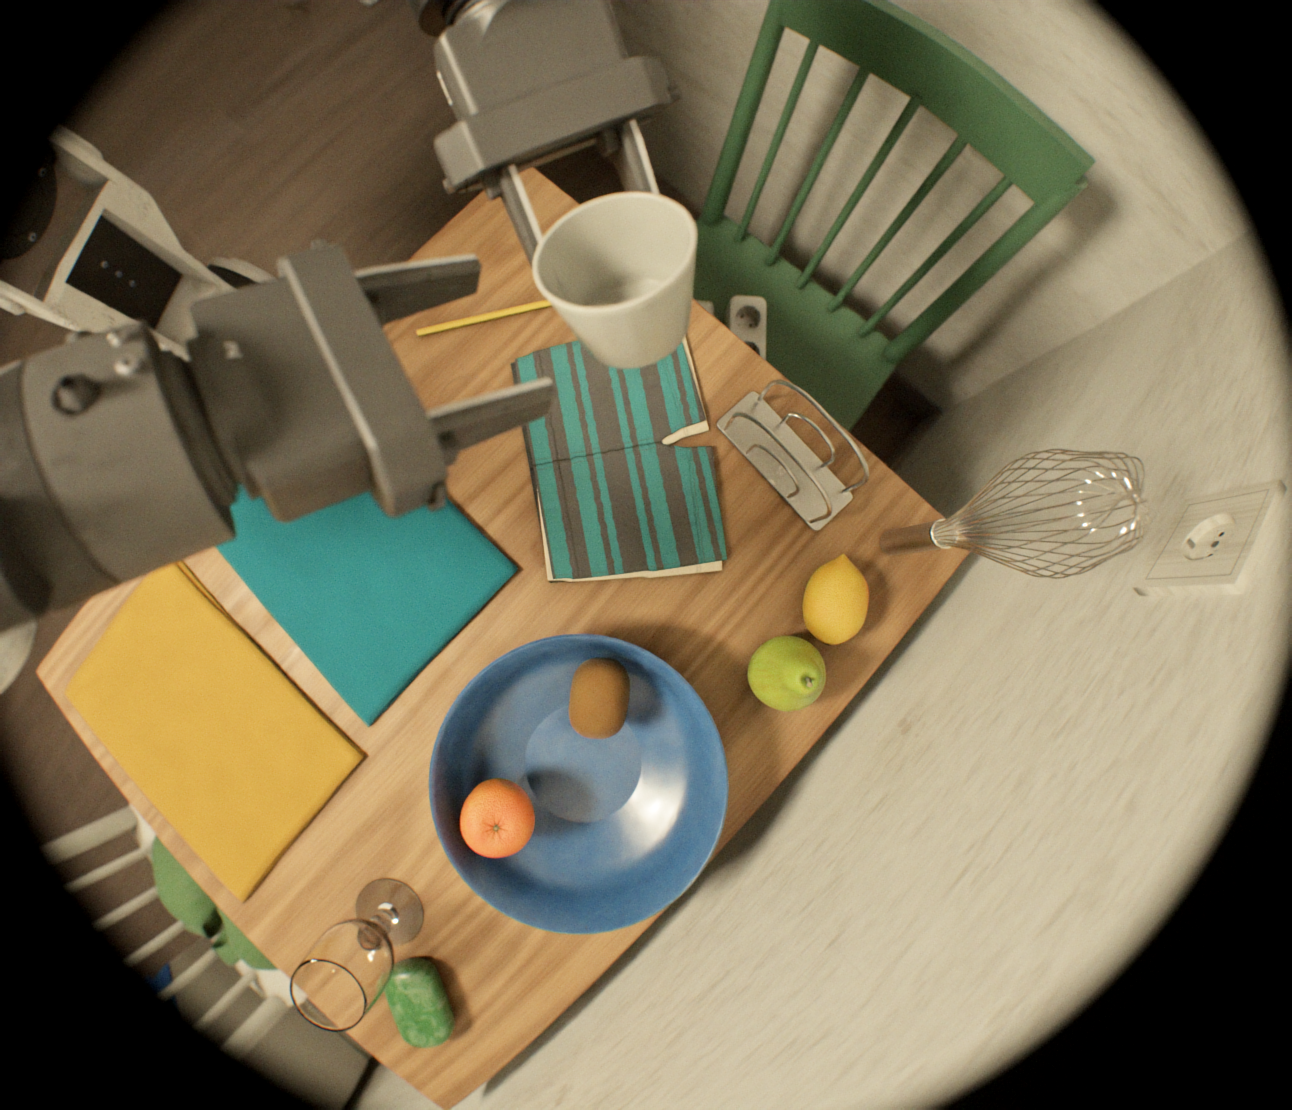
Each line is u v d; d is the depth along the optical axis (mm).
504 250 629
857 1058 274
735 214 1296
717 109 1069
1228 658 267
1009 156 566
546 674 543
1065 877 264
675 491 584
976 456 886
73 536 163
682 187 1357
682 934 534
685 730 530
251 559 573
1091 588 423
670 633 571
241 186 1459
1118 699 322
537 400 256
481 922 530
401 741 554
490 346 613
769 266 941
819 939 382
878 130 856
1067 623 419
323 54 1525
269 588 570
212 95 1507
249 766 544
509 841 464
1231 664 262
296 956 521
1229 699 249
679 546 576
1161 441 470
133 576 191
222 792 540
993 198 621
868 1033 284
